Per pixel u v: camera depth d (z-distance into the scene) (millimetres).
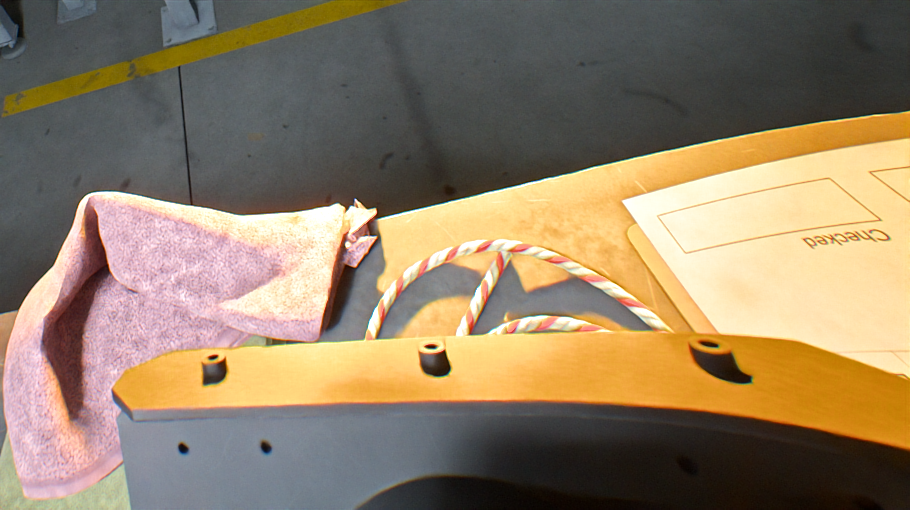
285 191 1549
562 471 115
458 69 1629
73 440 451
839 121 498
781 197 471
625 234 483
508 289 480
